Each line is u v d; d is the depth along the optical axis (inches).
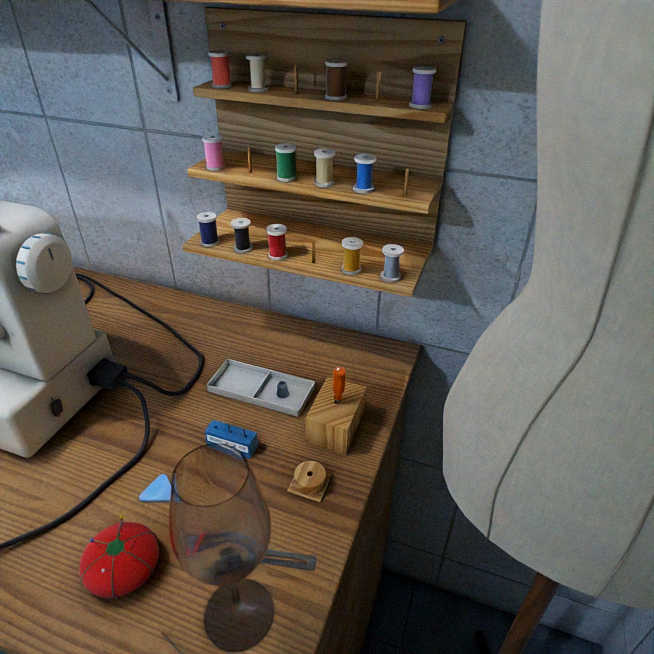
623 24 10.55
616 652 43.20
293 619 20.47
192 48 28.75
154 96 31.24
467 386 20.37
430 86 23.84
